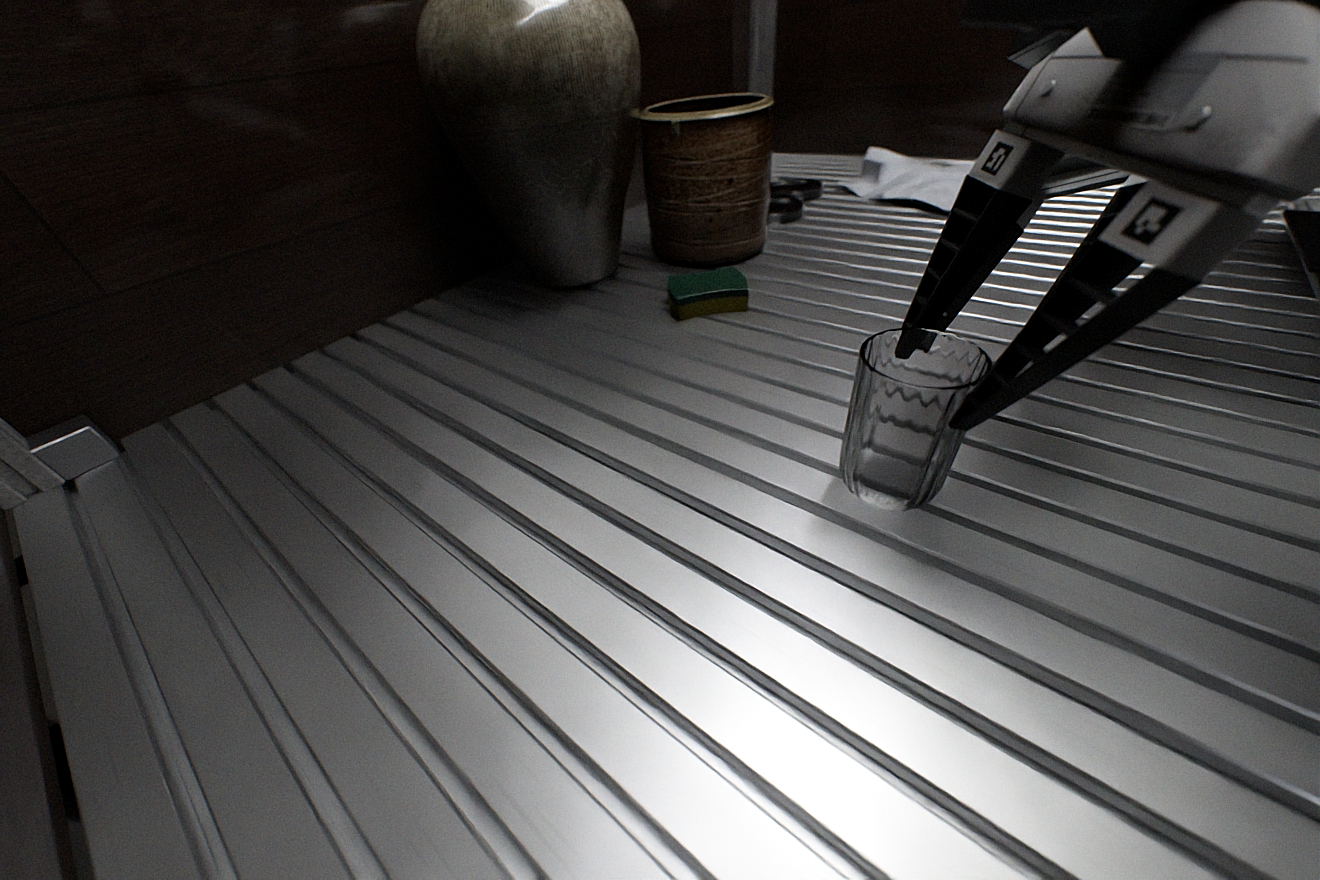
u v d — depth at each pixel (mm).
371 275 598
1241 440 327
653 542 326
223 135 456
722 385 437
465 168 546
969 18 182
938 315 288
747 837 194
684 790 208
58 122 381
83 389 439
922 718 220
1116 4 155
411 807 214
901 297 532
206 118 443
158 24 404
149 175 428
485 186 541
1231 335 419
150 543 356
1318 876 171
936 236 656
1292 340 405
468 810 221
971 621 252
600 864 193
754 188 599
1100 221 254
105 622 306
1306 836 179
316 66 492
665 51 853
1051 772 210
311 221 532
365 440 428
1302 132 141
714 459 365
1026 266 560
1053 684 233
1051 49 263
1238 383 371
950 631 256
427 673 260
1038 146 231
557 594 289
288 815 216
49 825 214
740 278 548
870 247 649
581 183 529
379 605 295
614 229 610
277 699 269
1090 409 367
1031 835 186
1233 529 277
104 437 442
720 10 928
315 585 312
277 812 217
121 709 261
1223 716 209
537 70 441
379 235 590
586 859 194
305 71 486
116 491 407
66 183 394
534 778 217
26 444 414
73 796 886
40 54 365
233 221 481
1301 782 190
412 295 646
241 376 529
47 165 384
